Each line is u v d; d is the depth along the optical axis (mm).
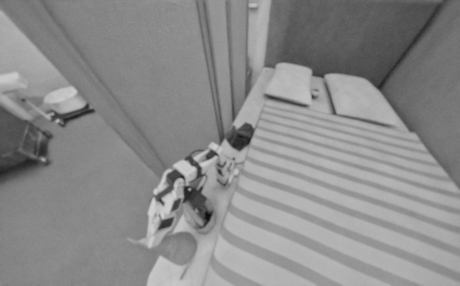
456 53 773
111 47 241
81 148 1378
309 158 602
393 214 461
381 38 1083
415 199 498
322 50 1269
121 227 949
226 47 814
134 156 1338
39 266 806
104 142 1440
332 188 514
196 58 466
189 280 406
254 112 968
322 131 722
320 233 417
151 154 366
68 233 915
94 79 223
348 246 398
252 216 440
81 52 208
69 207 1019
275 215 445
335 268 365
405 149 658
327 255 382
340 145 660
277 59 1458
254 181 521
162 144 406
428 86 881
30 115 1599
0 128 1028
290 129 723
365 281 350
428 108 851
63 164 1252
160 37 324
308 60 1361
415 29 993
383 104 885
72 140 1441
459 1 818
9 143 1045
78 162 1272
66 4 185
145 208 1034
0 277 771
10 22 1374
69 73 196
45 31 170
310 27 1194
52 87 1714
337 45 1207
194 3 402
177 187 276
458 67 749
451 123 723
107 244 885
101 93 236
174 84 398
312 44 1266
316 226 429
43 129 1530
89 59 218
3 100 1423
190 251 413
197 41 451
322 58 1309
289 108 850
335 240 406
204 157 398
